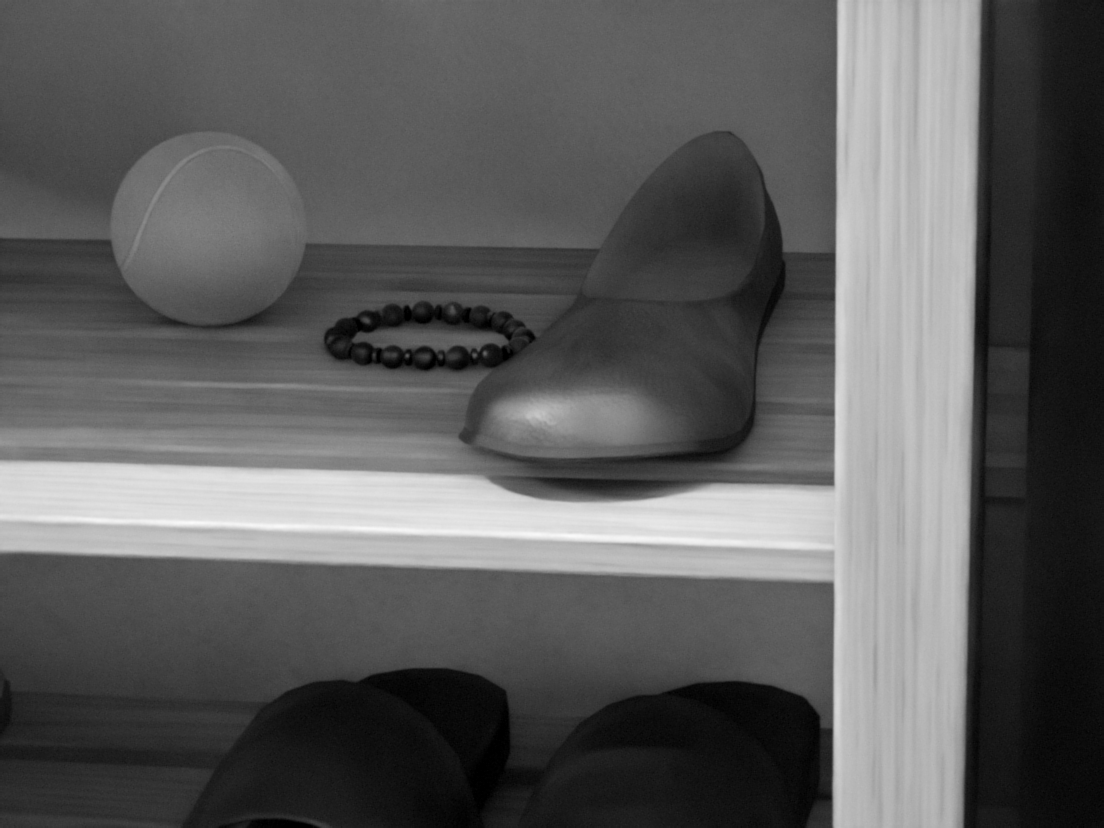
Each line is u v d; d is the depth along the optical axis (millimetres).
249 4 1098
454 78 1094
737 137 1004
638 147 1090
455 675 1102
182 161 945
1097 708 916
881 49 717
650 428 800
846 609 766
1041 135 909
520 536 780
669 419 804
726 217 1009
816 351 945
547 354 828
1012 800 1131
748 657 1130
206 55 1107
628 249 974
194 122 1117
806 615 1121
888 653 768
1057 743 941
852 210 731
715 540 771
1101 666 911
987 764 1128
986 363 1025
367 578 1147
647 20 1074
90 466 841
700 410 813
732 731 936
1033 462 942
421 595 1146
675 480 833
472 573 1139
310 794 905
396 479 823
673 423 804
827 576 768
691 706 939
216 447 856
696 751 918
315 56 1100
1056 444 916
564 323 853
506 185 1104
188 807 1054
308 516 796
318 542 790
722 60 1074
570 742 943
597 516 790
